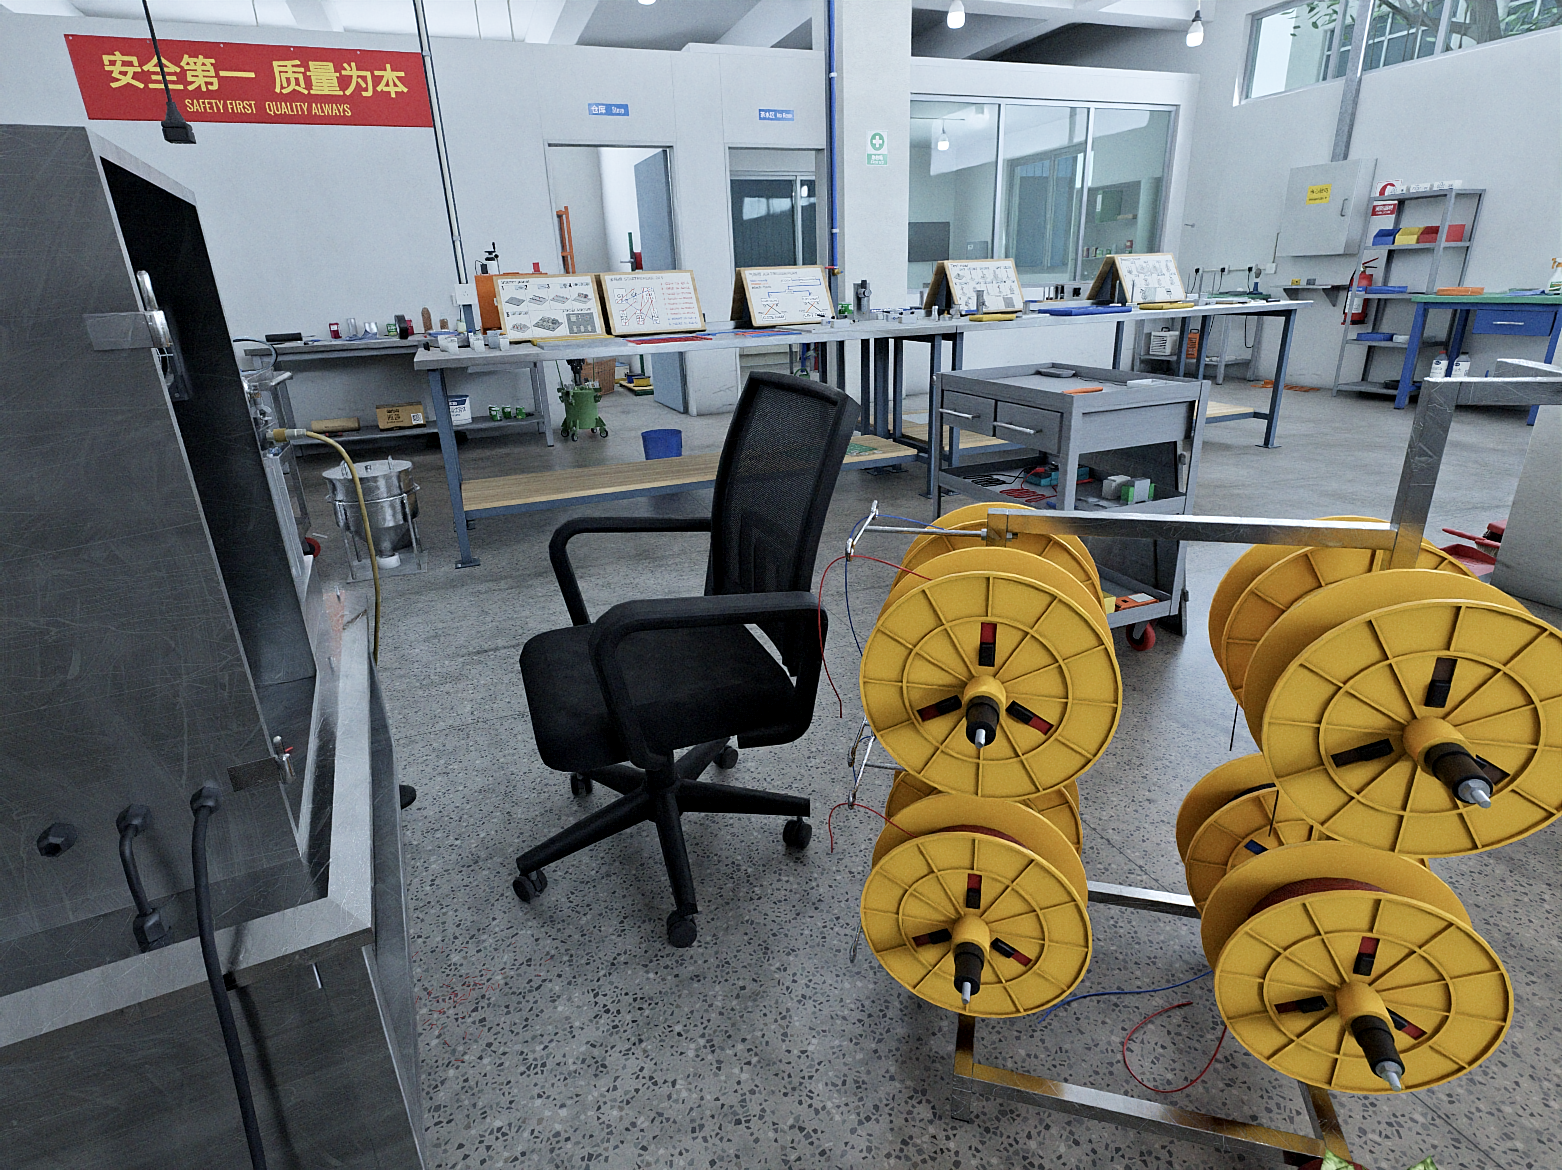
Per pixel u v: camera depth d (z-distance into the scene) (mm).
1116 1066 1178
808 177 10837
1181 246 8221
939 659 958
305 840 913
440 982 1366
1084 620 894
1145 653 2417
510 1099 1164
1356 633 821
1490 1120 1085
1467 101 5806
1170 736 1990
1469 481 4075
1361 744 857
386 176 5598
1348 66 6445
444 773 1955
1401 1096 1120
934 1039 1230
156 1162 808
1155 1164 1048
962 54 8460
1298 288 7159
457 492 3316
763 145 6447
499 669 2476
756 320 4070
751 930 1449
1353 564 988
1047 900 1031
